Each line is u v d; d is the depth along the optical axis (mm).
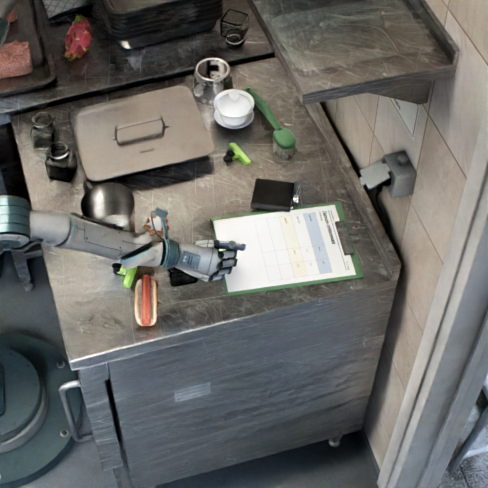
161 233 2313
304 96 1631
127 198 2249
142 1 2610
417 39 1680
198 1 2547
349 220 2296
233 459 2795
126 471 2977
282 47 1688
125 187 2223
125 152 2404
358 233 2274
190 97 2483
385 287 2216
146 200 2372
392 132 2061
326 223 2291
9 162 3380
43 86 2592
